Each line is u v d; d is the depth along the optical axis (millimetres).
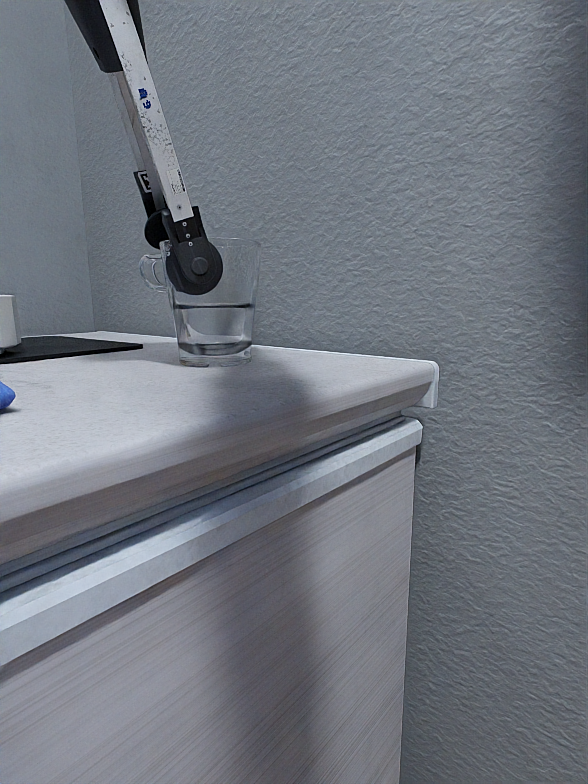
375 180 419
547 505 366
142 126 279
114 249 738
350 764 376
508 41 333
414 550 455
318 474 283
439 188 383
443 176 379
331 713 341
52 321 771
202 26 532
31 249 733
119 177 696
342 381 297
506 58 336
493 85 344
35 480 151
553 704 388
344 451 317
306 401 254
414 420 394
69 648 179
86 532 191
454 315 391
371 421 355
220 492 242
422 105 381
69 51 733
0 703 162
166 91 593
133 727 207
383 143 409
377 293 436
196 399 249
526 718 405
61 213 760
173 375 325
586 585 356
